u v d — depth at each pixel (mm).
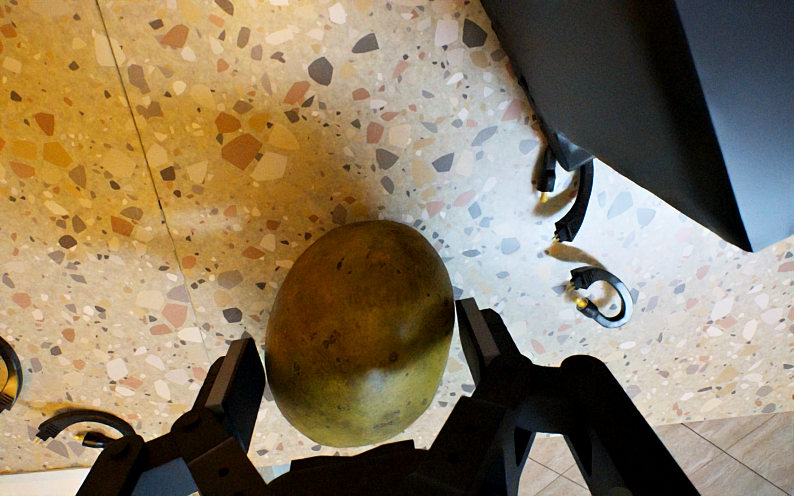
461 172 194
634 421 108
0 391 220
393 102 181
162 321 218
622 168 118
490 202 201
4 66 168
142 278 208
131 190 190
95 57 168
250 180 191
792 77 67
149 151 184
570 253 214
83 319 215
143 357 226
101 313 214
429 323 156
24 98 173
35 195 189
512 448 118
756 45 65
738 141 71
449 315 168
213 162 187
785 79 67
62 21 163
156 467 126
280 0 164
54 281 206
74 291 209
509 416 114
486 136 188
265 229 201
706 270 222
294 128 183
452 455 102
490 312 167
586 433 128
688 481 92
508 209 203
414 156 190
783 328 239
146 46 168
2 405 218
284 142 185
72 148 182
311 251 168
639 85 84
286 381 158
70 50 167
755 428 1586
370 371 148
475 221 204
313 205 197
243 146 185
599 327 233
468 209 202
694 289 226
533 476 1629
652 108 84
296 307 157
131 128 180
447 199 199
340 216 200
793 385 257
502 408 112
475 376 154
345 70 175
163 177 189
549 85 141
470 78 178
